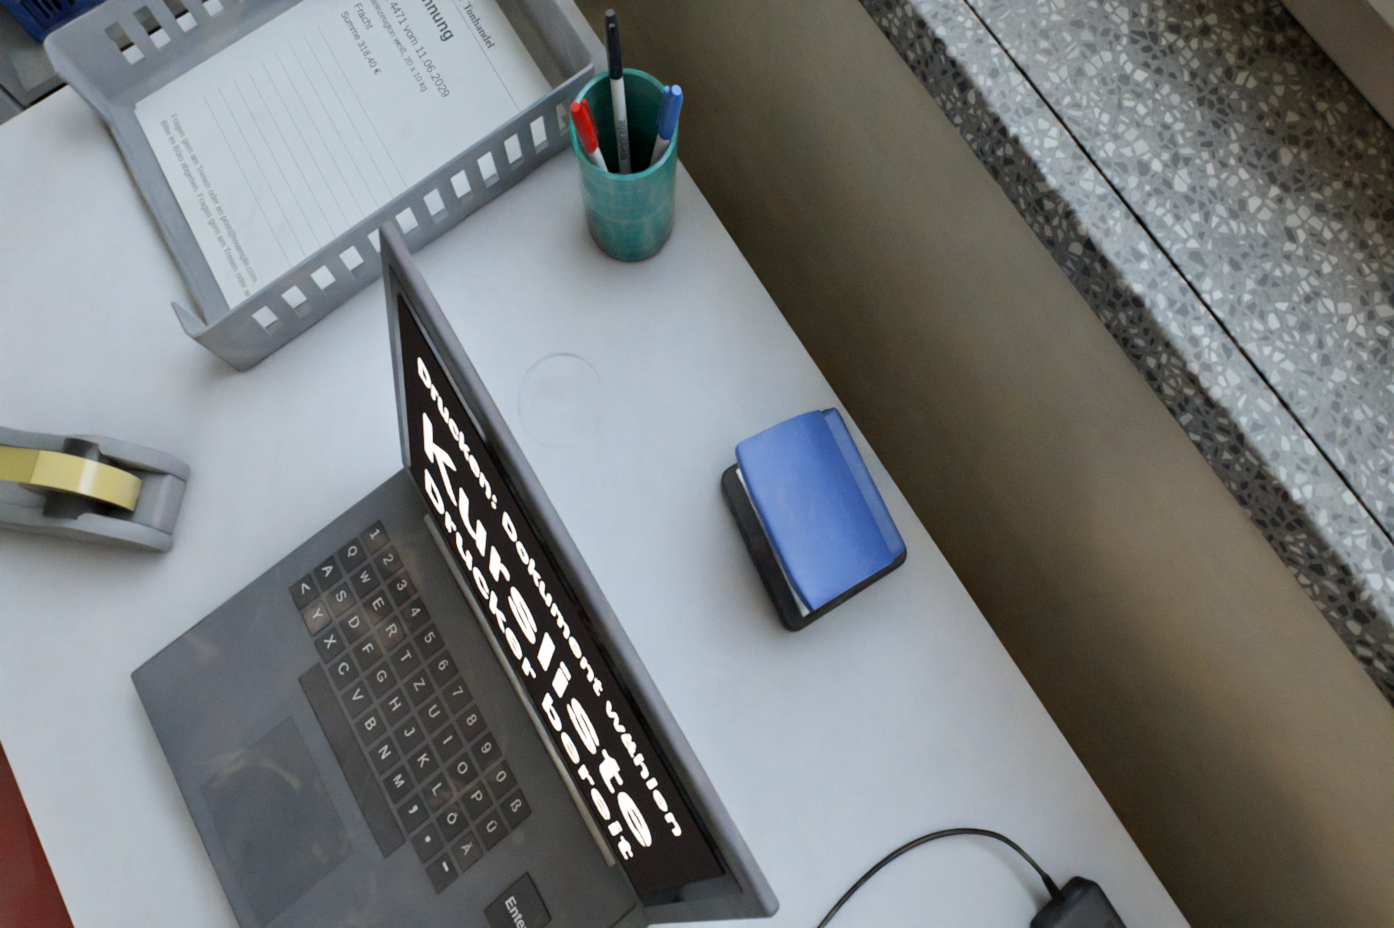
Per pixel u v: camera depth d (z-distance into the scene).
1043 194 0.417
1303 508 0.376
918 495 0.810
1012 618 0.762
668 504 0.585
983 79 0.424
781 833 0.535
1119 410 0.492
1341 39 0.424
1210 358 0.391
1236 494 0.404
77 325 0.602
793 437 0.534
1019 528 0.668
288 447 0.586
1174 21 0.437
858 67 0.550
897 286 0.647
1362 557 0.370
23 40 1.320
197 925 0.512
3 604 0.554
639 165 0.634
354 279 0.597
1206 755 0.593
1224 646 0.515
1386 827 0.469
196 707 0.519
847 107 0.584
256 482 0.579
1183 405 0.405
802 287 0.806
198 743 0.514
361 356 0.603
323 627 0.532
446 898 0.498
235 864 0.498
